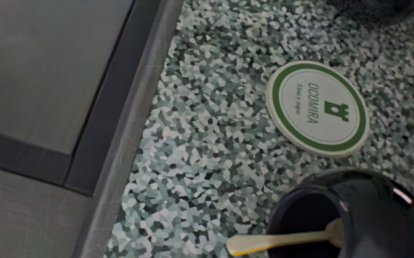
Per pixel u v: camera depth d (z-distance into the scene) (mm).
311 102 395
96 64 625
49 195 500
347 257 246
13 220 478
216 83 383
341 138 385
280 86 394
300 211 330
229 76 390
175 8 409
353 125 396
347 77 427
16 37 611
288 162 366
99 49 638
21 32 617
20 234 473
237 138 363
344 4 433
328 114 394
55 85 594
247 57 406
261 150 364
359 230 252
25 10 635
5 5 630
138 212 314
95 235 298
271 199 346
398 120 420
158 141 343
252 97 386
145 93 359
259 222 335
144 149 337
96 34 648
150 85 364
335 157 379
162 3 421
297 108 388
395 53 461
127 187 320
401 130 415
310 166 370
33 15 635
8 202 485
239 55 404
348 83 417
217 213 329
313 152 373
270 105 382
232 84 387
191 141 351
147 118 350
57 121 571
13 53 599
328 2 470
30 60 601
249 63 403
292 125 378
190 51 391
